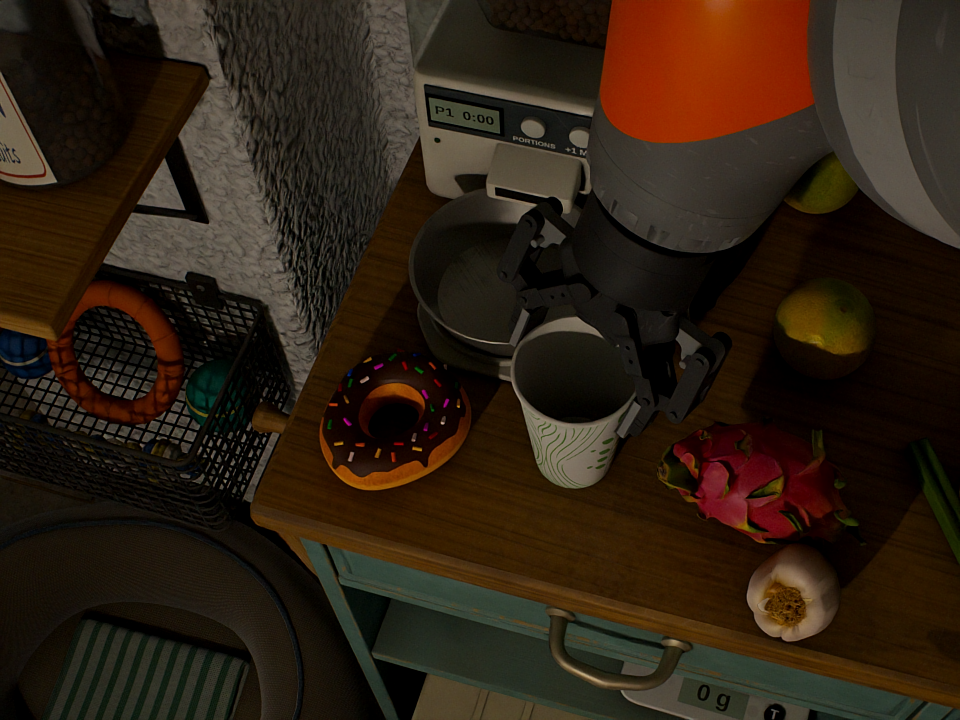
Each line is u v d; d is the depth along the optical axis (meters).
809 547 0.721
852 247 0.898
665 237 0.562
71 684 1.478
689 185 0.526
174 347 1.106
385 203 1.244
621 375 0.753
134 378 1.200
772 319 0.865
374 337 0.855
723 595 0.762
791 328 0.797
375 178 1.191
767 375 0.842
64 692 1.473
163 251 1.048
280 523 0.794
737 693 1.055
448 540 0.779
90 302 1.100
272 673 1.382
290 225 1.008
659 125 0.503
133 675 1.484
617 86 0.514
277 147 0.938
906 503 0.794
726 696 1.054
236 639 1.523
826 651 0.744
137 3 0.771
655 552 0.776
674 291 0.611
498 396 0.832
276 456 0.808
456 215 0.854
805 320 0.790
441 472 0.803
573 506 0.792
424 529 0.783
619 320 0.649
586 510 0.790
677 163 0.517
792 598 0.710
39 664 1.503
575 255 0.624
